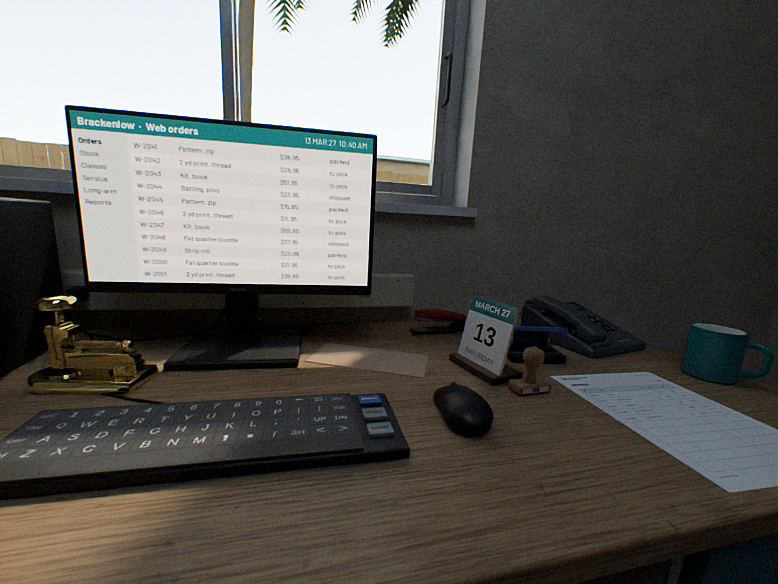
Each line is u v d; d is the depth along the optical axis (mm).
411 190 976
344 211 623
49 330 491
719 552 365
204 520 294
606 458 401
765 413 526
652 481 367
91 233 560
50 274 634
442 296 957
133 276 584
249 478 344
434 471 366
